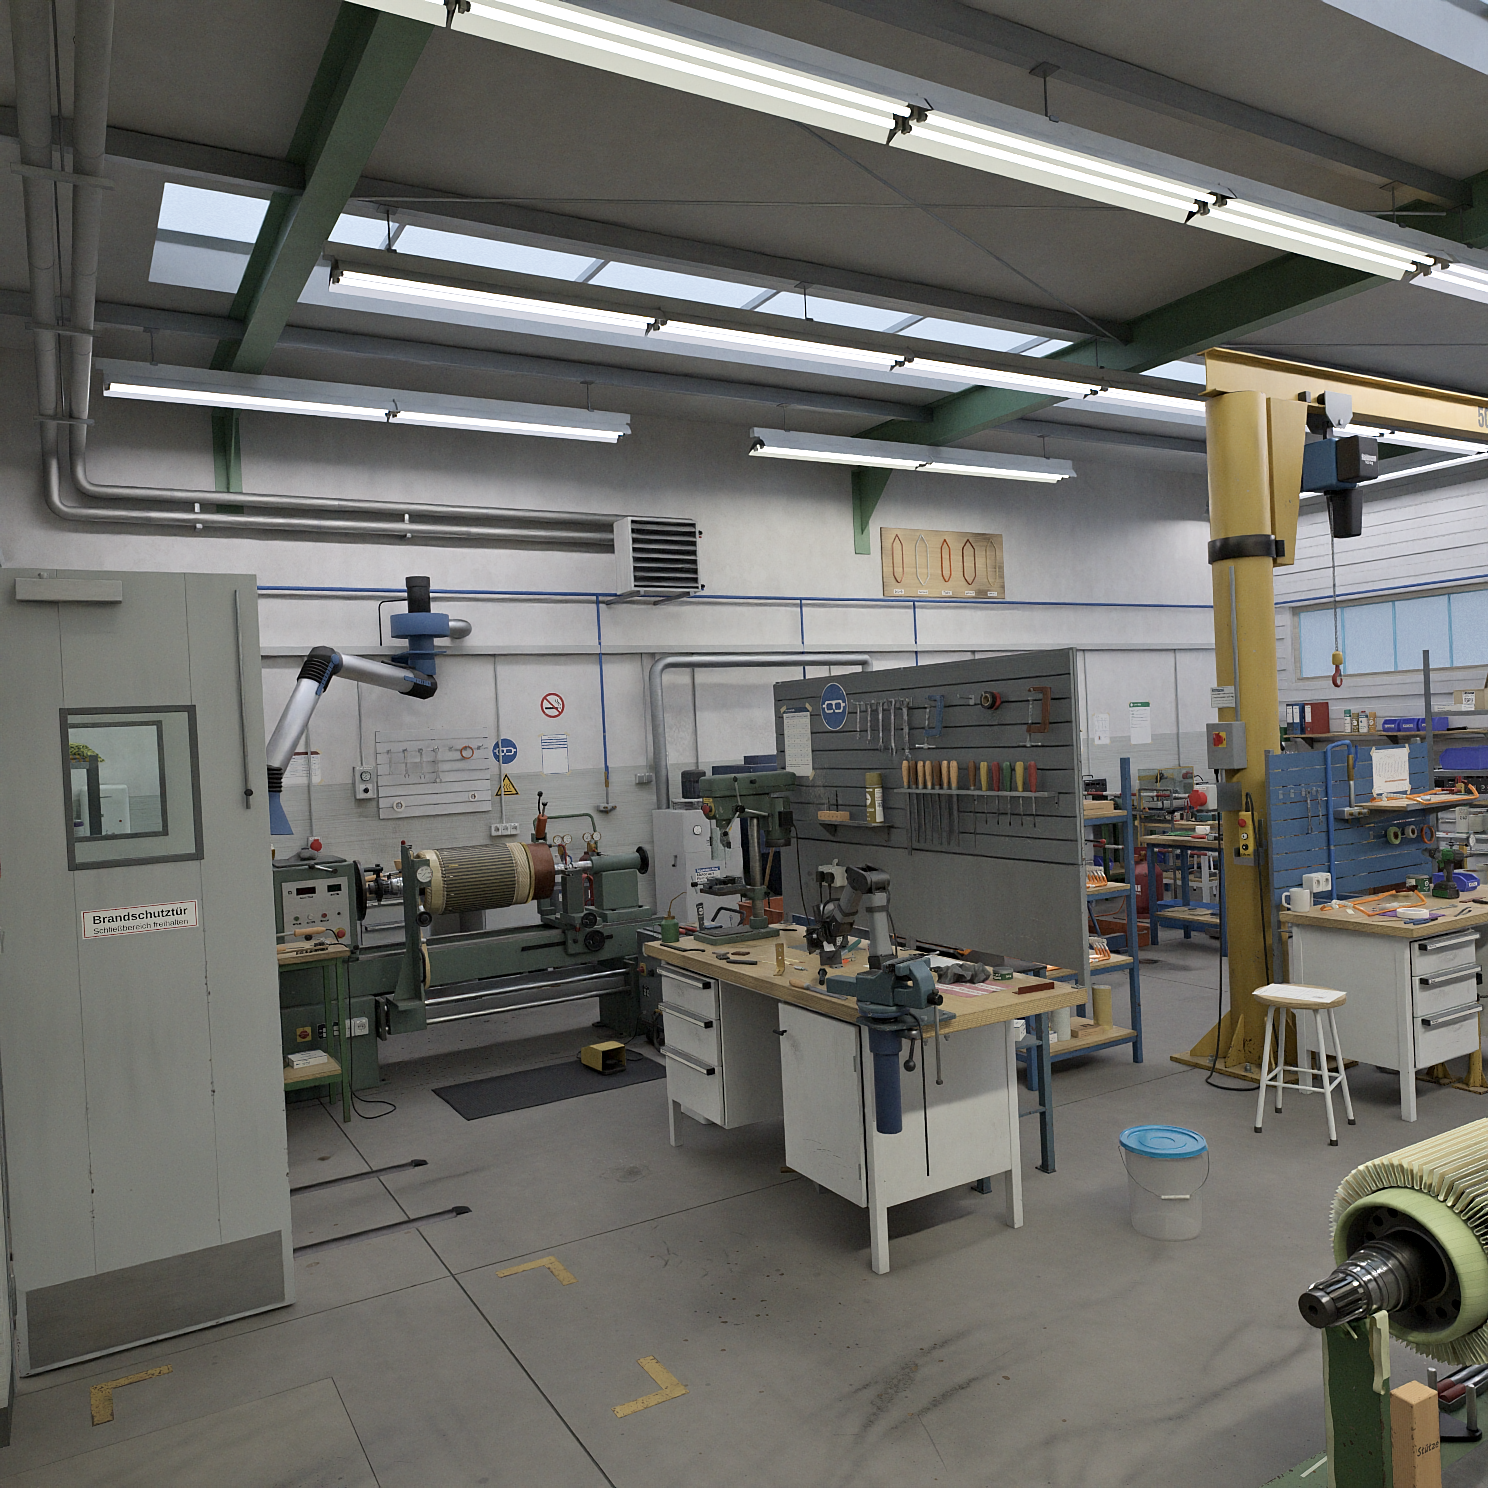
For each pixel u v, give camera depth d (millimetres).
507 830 8450
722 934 4822
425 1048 6695
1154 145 5165
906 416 9087
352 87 3883
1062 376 7083
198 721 3516
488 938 6382
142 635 3443
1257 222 4957
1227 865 5643
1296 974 5187
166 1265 3455
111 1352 3382
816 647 9799
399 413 7102
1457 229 5760
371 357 7091
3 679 3268
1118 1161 4501
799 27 4172
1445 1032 4866
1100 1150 4624
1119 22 4236
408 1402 3077
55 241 5592
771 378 8296
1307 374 5903
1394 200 5406
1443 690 10970
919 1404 2956
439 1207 4370
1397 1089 5183
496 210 5377
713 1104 4524
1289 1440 2741
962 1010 3504
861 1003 3381
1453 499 10808
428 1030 7118
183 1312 3477
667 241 5820
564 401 8614
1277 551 5633
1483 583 10658
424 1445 2884
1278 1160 4435
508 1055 6458
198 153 4748
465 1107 5550
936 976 3993
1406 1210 2265
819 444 8654
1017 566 11033
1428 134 5187
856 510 10083
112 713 3400
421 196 5203
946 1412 2916
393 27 3572
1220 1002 5580
